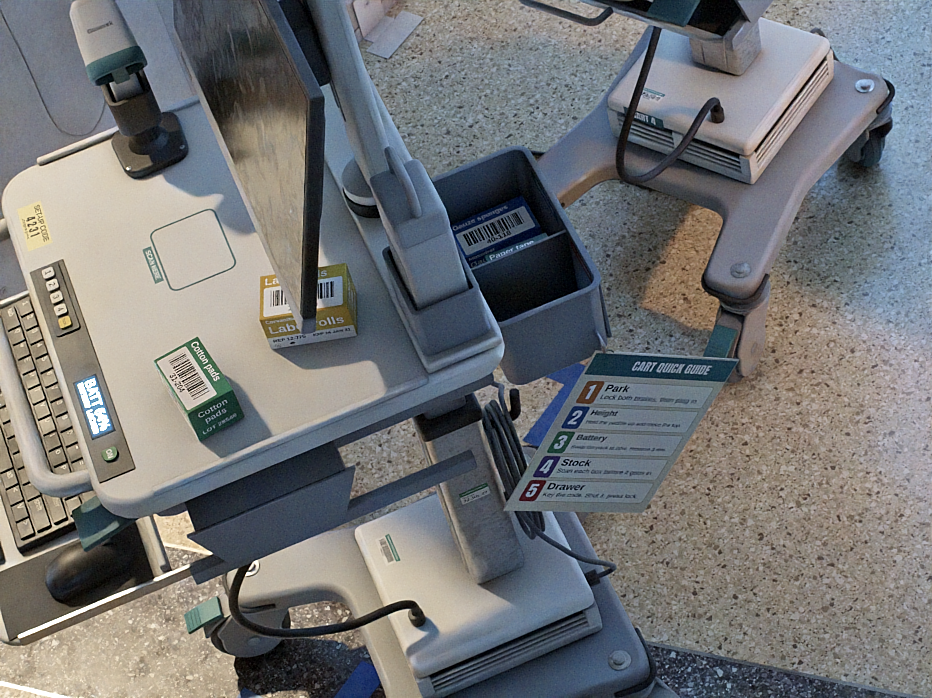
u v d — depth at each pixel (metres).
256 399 2.475
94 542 2.466
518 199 2.877
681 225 3.894
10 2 3.521
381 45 4.311
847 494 3.490
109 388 2.525
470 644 3.101
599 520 3.546
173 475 2.431
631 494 2.947
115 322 2.585
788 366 3.664
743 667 3.336
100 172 2.743
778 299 3.753
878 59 4.051
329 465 2.525
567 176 3.735
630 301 3.810
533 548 3.178
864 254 3.779
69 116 3.728
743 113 3.622
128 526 2.627
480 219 2.868
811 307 3.730
